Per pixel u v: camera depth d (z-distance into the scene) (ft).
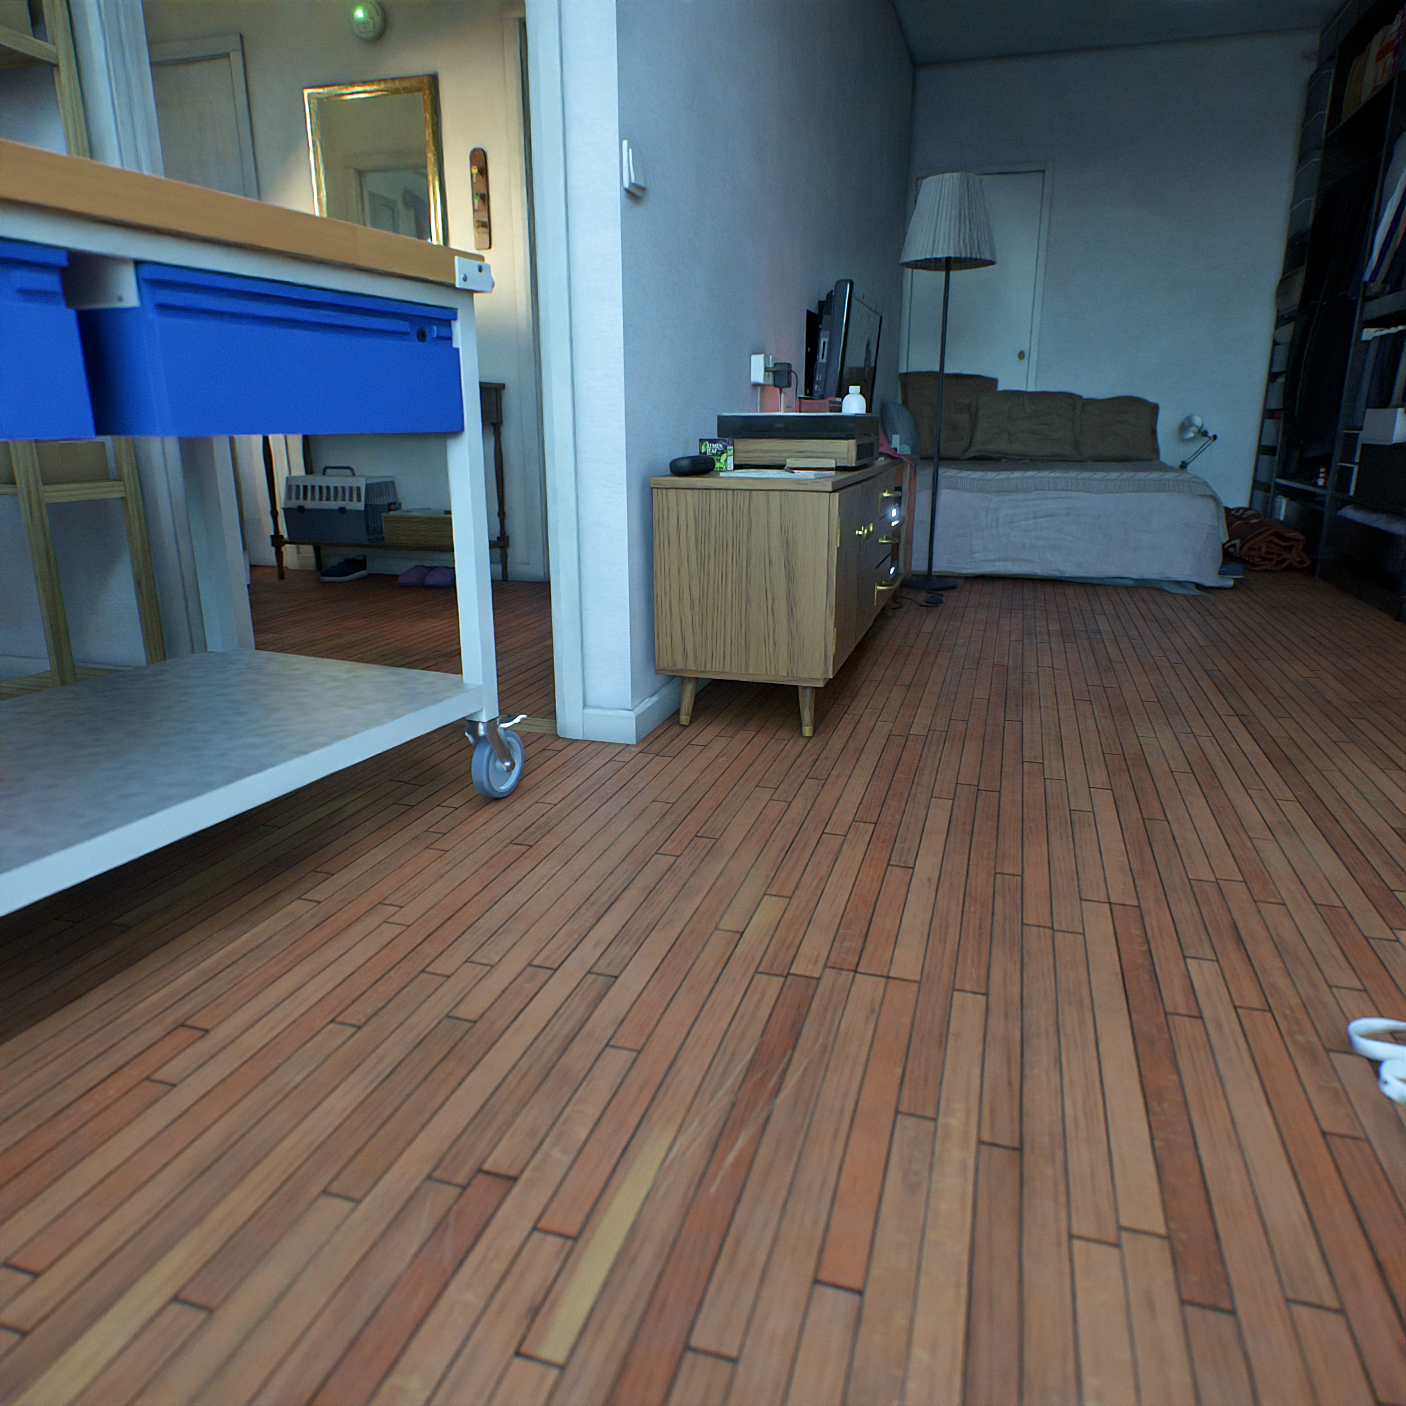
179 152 13.671
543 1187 2.931
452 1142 3.113
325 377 4.282
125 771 4.195
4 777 4.123
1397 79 12.472
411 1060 3.508
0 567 8.227
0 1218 2.815
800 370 11.192
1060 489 13.297
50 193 3.084
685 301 7.305
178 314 3.659
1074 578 13.644
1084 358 18.750
